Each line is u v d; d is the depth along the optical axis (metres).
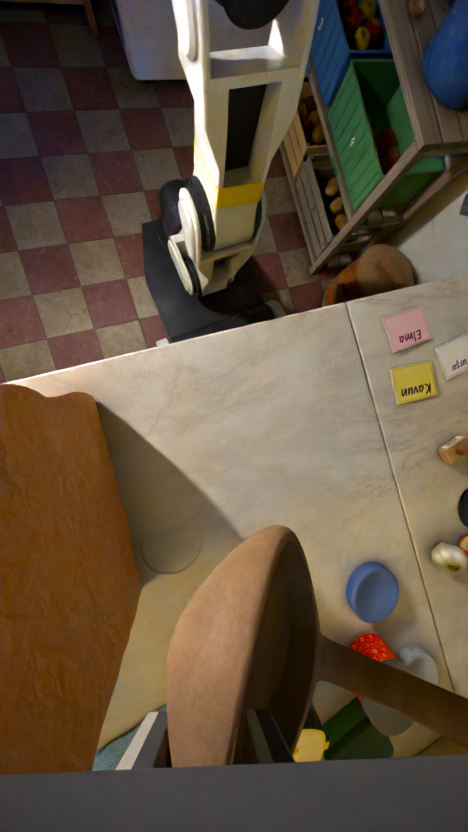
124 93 1.132
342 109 0.871
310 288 1.302
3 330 1.006
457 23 0.572
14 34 1.044
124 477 0.305
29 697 0.127
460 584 0.408
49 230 1.051
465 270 0.913
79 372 0.297
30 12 1.060
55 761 0.129
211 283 0.826
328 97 0.914
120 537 0.275
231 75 0.306
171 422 0.318
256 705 0.086
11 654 0.121
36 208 1.043
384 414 0.386
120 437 0.305
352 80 0.808
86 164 1.089
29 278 1.031
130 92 1.137
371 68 0.829
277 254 1.268
